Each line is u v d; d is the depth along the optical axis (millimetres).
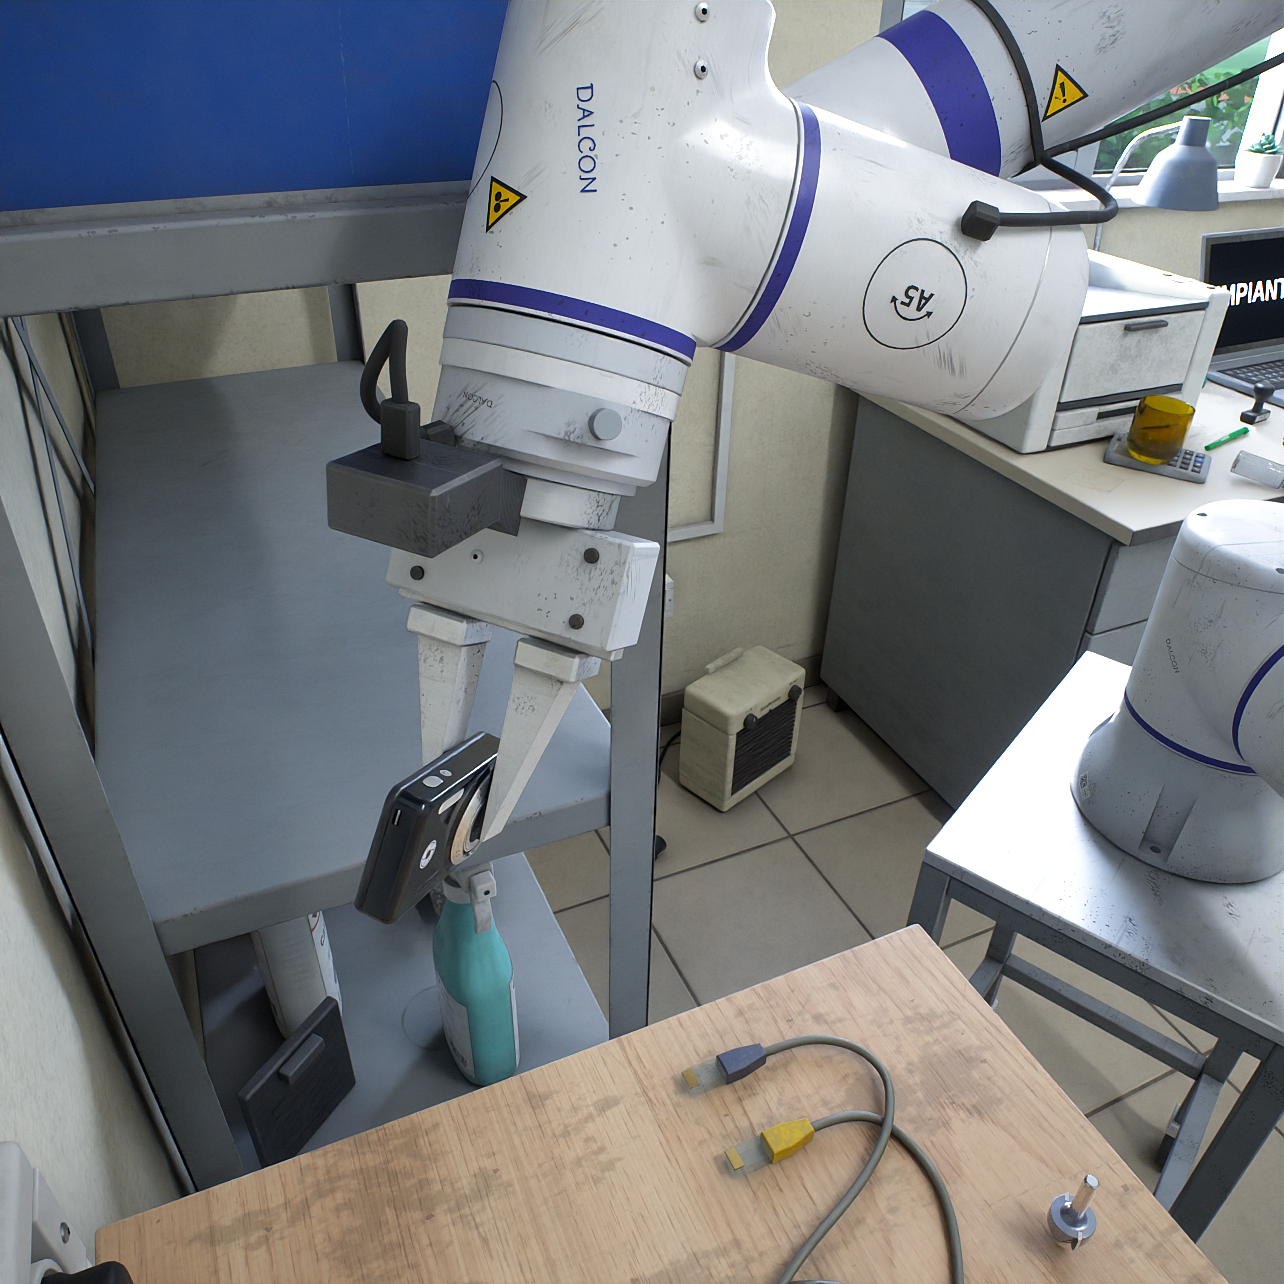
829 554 2122
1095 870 871
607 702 2077
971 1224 449
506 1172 467
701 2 342
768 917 1731
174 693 773
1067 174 493
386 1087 890
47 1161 441
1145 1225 449
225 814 663
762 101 369
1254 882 861
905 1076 512
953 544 1722
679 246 364
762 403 1858
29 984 480
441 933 842
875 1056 513
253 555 958
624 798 691
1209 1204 848
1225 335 1900
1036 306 403
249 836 647
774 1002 548
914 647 1886
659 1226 447
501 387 366
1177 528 1382
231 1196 454
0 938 452
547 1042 932
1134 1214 453
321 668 804
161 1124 719
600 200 349
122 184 412
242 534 993
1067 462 1534
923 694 1891
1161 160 1688
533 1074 510
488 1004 829
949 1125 489
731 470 1907
